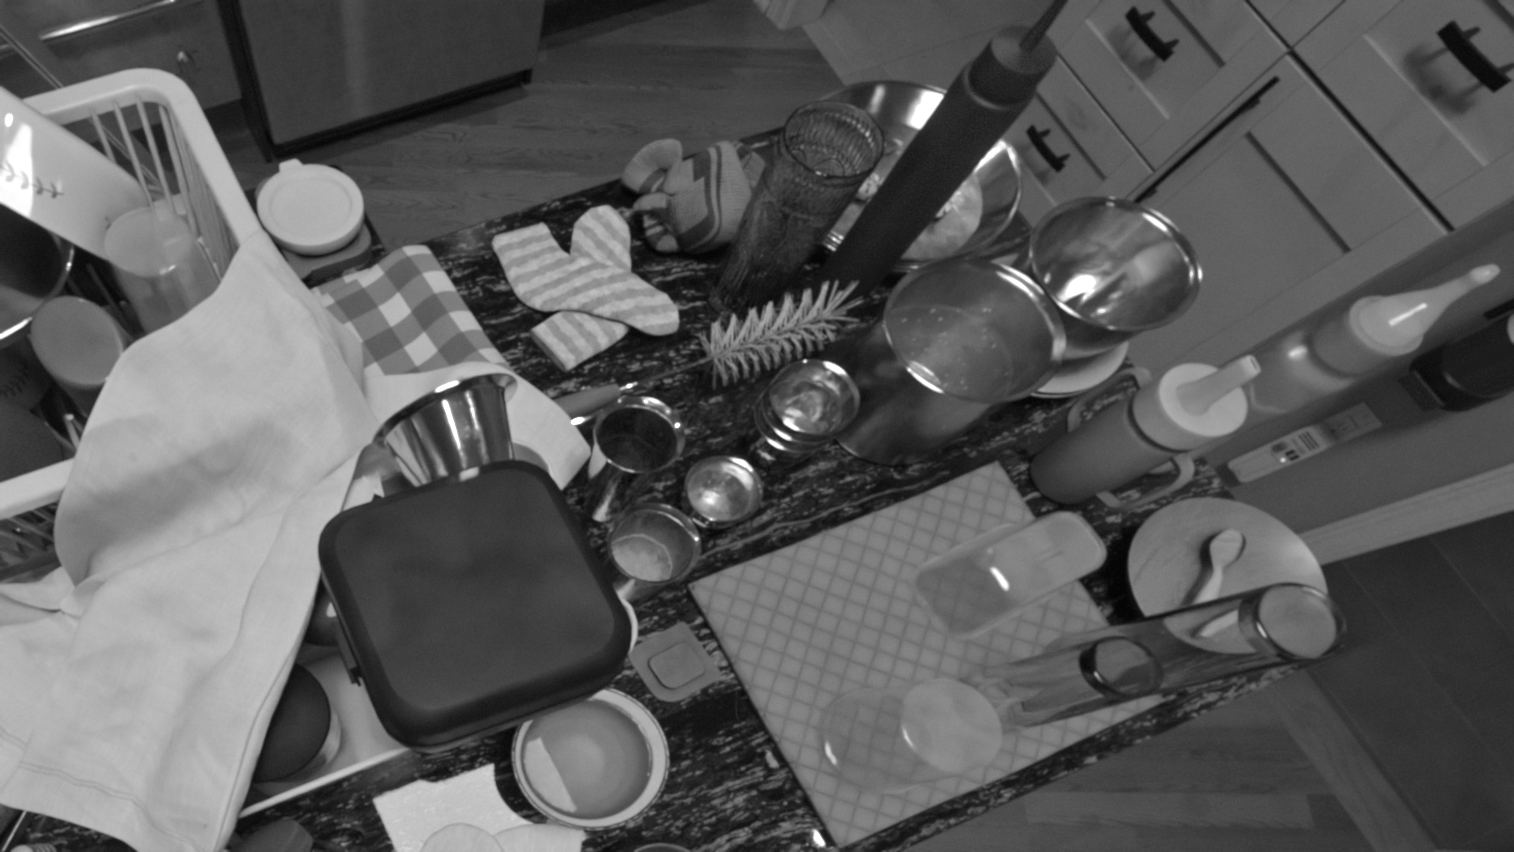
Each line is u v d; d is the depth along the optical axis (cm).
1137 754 139.2
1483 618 147.1
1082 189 109.4
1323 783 138.9
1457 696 143.4
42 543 42.5
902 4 178.8
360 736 43.5
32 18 125.5
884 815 42.7
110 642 33.5
